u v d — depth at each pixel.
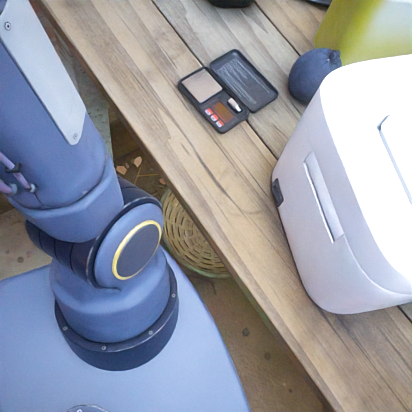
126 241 0.420
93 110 1.153
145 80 0.740
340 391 0.588
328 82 0.500
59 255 0.433
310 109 0.522
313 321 0.619
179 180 0.675
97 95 1.111
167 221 1.630
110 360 0.543
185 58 0.772
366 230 0.441
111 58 0.747
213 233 0.648
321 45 0.798
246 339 1.575
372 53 0.718
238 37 0.811
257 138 0.729
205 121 0.726
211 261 1.646
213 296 1.618
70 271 0.478
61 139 0.315
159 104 0.725
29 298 0.588
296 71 0.726
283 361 1.566
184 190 0.669
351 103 0.492
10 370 0.552
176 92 0.741
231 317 1.598
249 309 1.620
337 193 0.481
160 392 0.567
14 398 0.542
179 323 0.604
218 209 0.665
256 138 0.729
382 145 0.474
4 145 0.293
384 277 0.445
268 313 0.614
